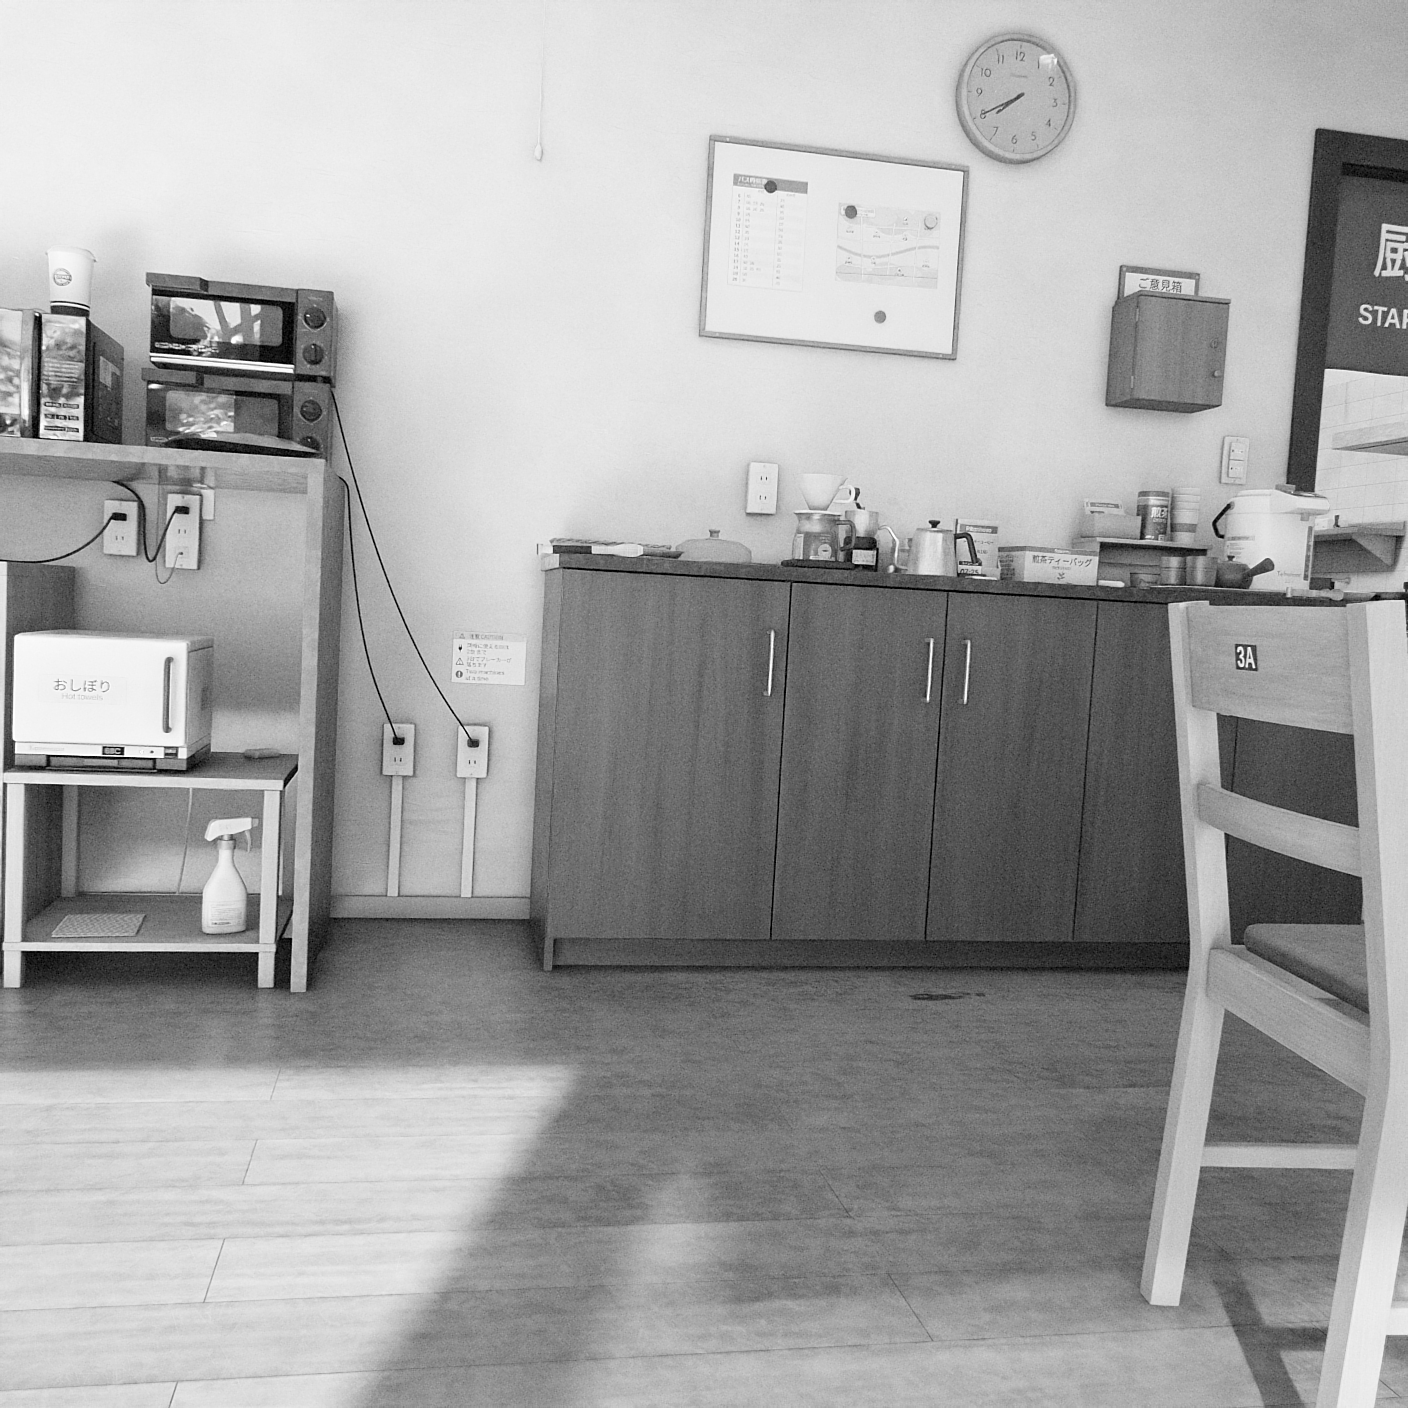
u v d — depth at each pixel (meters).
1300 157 3.551
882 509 3.411
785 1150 1.974
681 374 3.290
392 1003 2.577
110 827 3.123
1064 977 3.040
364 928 3.137
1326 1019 1.306
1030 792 3.017
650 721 2.844
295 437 2.935
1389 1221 1.199
